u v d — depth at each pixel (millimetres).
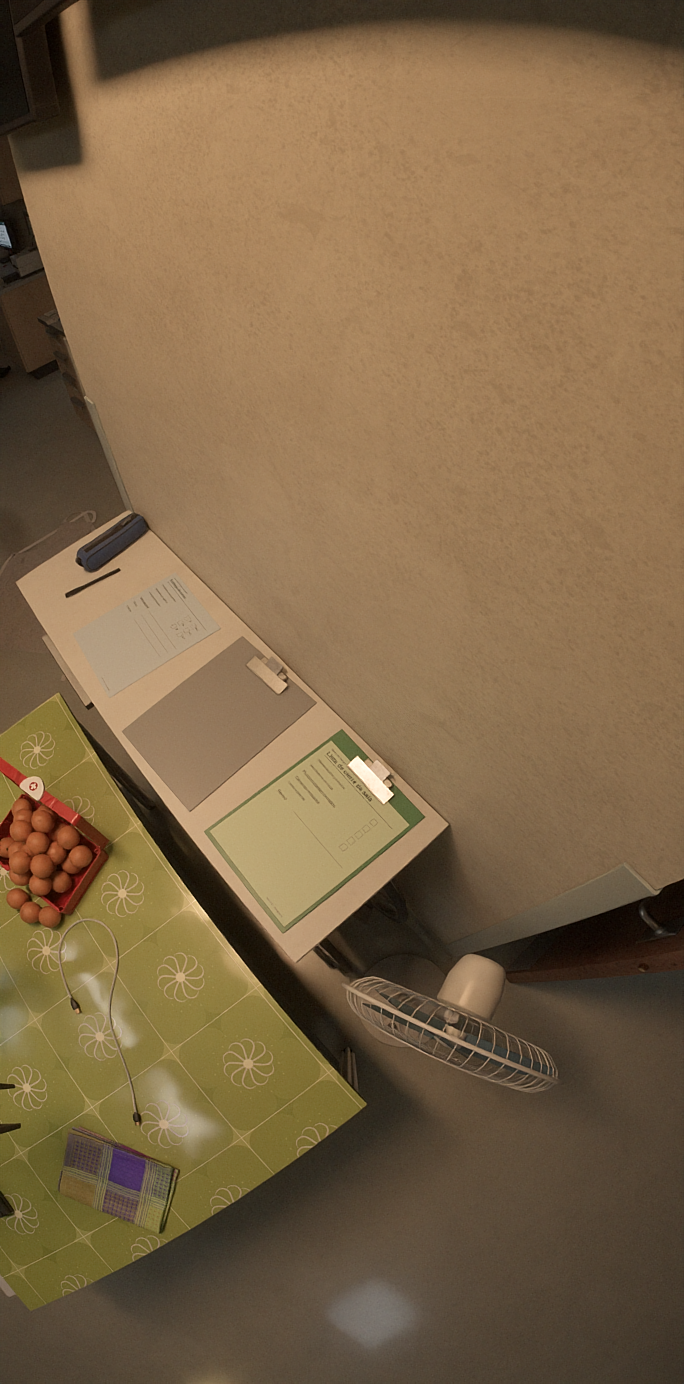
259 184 336
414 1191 1400
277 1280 1225
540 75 152
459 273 291
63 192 538
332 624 820
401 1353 1063
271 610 991
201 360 605
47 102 341
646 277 210
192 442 787
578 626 430
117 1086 909
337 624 806
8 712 2251
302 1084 929
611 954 1018
